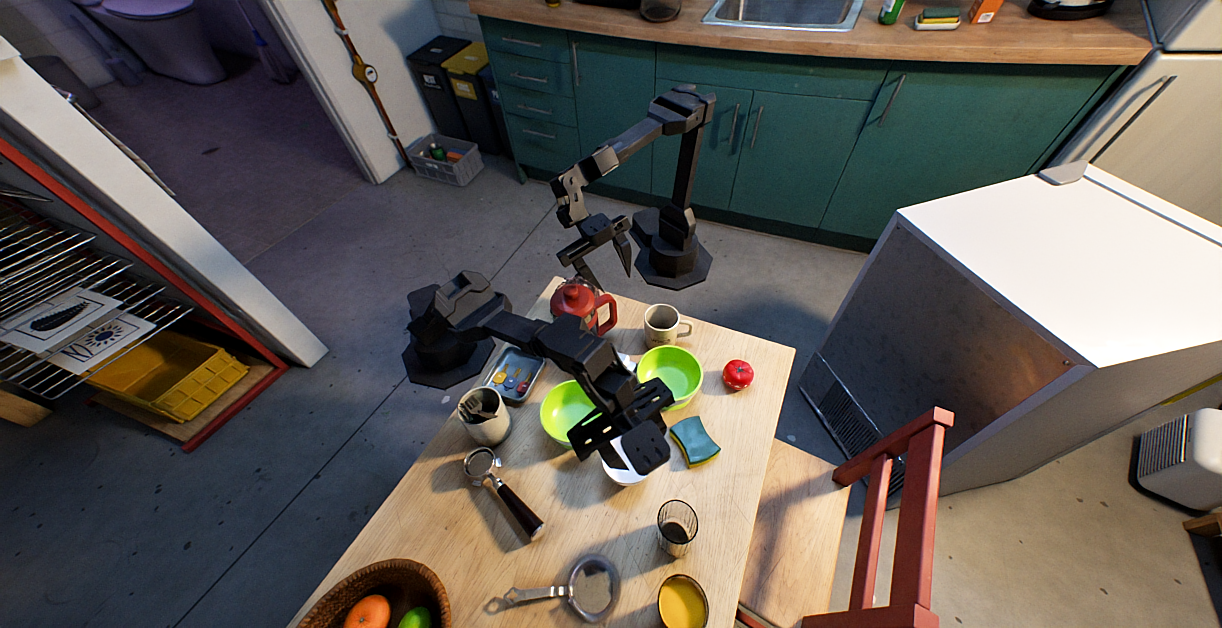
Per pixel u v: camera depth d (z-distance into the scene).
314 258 2.465
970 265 1.029
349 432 1.811
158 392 1.937
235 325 1.785
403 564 0.753
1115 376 0.926
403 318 2.169
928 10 1.611
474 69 2.633
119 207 1.388
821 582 1.021
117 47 3.719
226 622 1.461
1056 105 1.572
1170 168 1.552
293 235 2.590
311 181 2.903
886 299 1.256
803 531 1.082
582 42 2.022
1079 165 1.192
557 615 0.759
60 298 1.589
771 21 2.079
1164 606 1.384
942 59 1.553
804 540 1.070
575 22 1.937
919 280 1.145
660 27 1.827
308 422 1.852
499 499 0.875
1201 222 1.063
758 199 2.190
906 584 0.720
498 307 0.712
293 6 2.255
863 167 1.904
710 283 2.203
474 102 2.775
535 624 0.754
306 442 1.798
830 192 2.029
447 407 1.850
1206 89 1.413
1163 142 1.515
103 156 1.324
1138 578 1.422
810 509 1.110
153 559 1.589
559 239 2.476
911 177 1.865
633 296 2.178
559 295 0.947
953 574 1.425
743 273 2.232
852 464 1.073
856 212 2.049
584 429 0.594
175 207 1.471
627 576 0.785
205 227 2.647
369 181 2.873
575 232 2.506
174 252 1.511
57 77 3.322
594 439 0.576
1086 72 1.499
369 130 2.724
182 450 1.817
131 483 1.753
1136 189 1.140
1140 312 0.932
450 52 2.778
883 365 1.332
